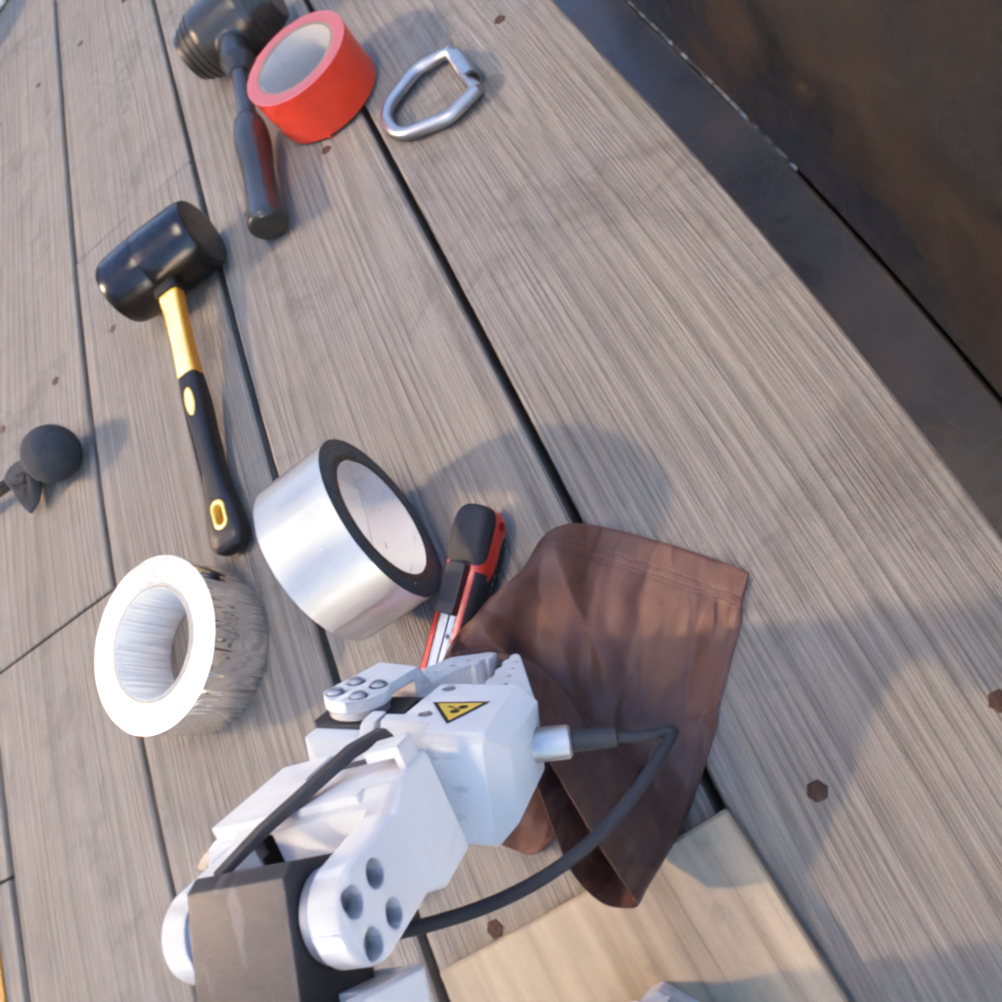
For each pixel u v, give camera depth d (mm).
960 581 322
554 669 386
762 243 412
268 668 480
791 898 315
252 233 586
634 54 542
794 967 297
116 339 670
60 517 633
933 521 334
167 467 582
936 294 370
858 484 354
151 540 567
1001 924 277
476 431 461
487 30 568
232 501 514
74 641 579
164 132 751
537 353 458
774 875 321
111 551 596
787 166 459
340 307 545
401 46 611
